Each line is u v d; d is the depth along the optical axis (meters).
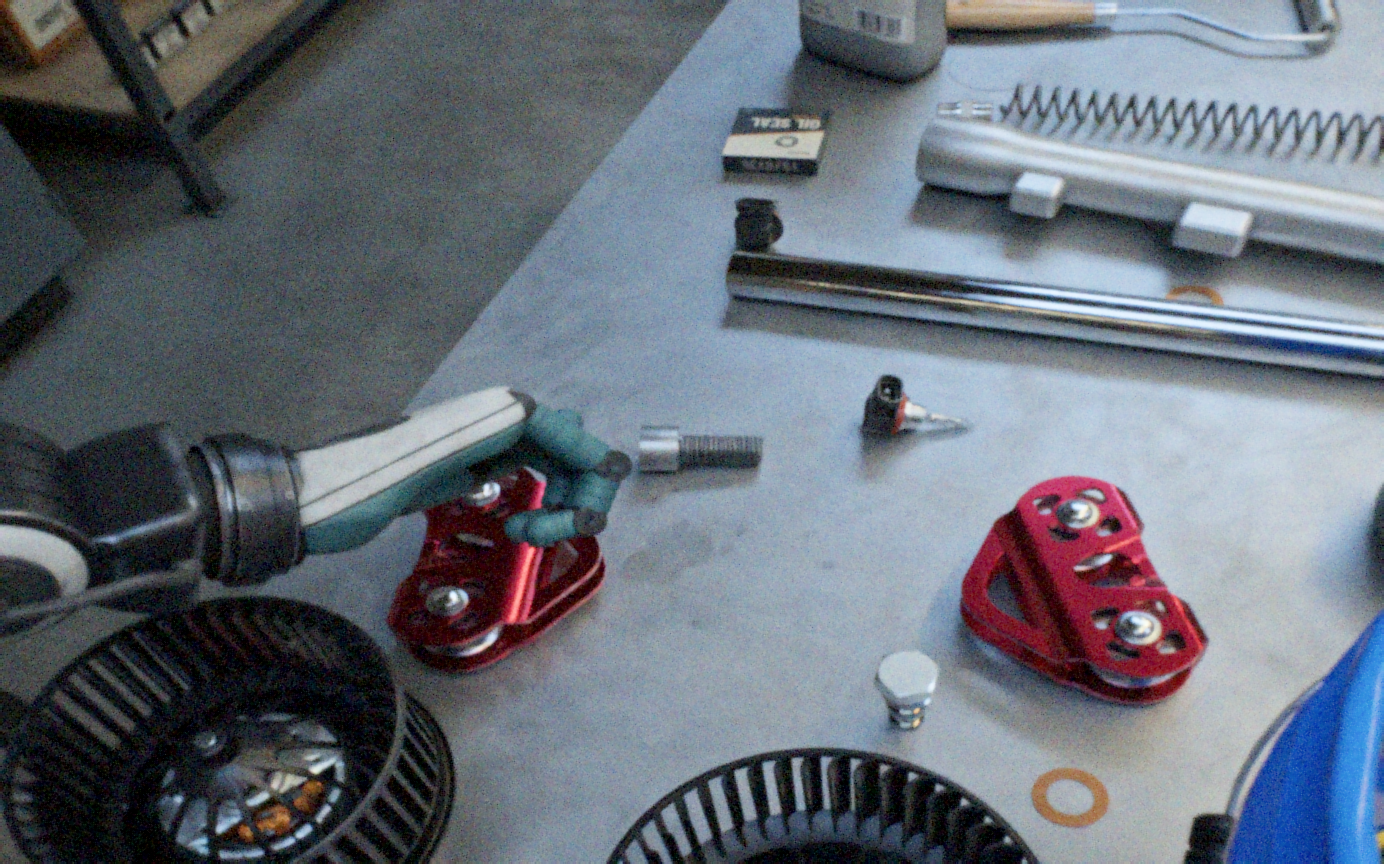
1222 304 0.855
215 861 0.559
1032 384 0.827
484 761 0.695
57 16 2.328
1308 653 0.690
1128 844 0.634
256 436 2.009
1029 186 0.890
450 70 2.594
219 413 2.048
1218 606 0.713
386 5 2.772
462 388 0.872
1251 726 0.667
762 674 0.712
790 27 1.106
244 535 0.491
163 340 2.168
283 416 2.030
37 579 0.455
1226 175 0.864
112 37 2.062
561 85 2.526
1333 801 0.272
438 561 0.735
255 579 0.508
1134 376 0.823
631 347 0.881
